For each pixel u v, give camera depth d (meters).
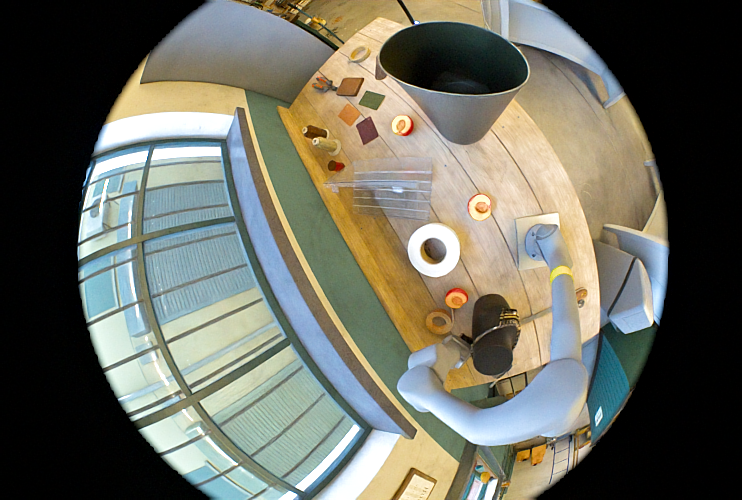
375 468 0.229
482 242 0.456
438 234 0.469
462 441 0.476
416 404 0.205
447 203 0.485
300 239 0.474
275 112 0.660
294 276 0.375
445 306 0.554
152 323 0.149
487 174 0.405
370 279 0.592
